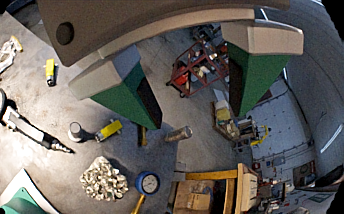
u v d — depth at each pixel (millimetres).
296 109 3503
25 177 70
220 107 2624
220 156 2326
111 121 239
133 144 267
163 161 303
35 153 111
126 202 196
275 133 4183
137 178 228
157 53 2144
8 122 63
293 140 3126
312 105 1950
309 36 760
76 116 199
